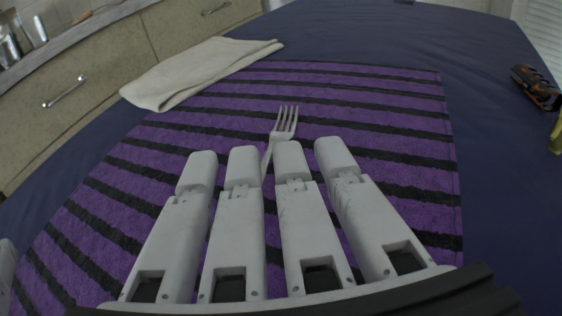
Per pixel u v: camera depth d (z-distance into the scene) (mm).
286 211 74
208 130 285
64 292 155
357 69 338
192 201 83
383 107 266
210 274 54
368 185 83
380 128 242
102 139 328
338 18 554
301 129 259
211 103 330
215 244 63
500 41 388
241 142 259
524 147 195
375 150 222
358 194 79
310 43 446
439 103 258
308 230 66
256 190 88
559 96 211
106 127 352
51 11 663
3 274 56
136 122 341
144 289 51
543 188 158
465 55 349
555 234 128
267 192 208
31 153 378
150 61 578
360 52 389
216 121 296
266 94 322
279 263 162
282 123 266
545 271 113
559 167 167
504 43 381
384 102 273
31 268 173
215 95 344
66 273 169
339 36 457
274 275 156
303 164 101
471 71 310
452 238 150
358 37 442
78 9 757
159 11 550
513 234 141
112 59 490
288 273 54
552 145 178
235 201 81
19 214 239
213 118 302
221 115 303
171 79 422
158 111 323
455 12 546
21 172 367
